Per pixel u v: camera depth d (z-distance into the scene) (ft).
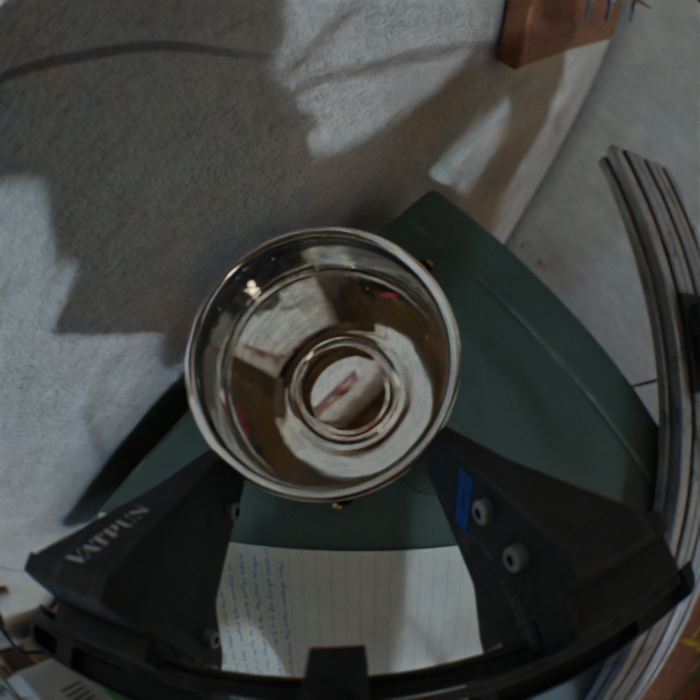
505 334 0.626
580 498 0.174
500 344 0.623
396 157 0.721
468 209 1.470
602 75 1.136
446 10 0.366
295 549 0.572
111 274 0.404
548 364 0.606
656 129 1.096
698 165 0.953
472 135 0.878
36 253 0.271
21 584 0.622
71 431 0.538
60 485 0.602
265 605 0.548
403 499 0.581
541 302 0.632
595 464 0.551
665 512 0.457
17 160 0.170
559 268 3.140
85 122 0.212
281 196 0.569
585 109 1.506
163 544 0.193
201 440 0.635
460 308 0.645
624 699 0.244
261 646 0.524
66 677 0.605
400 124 0.620
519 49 0.487
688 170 1.068
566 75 0.925
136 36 0.169
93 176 0.274
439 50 0.469
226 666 0.510
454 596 0.525
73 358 0.438
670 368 0.523
